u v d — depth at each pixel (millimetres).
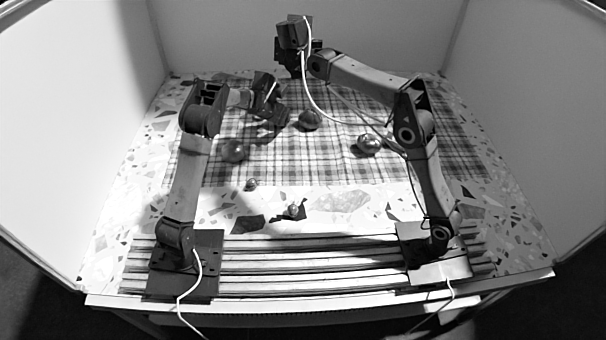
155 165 1001
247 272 742
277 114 1016
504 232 846
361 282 704
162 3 1158
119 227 824
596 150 648
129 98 1051
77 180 741
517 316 1314
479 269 722
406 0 1218
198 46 1333
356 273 721
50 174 629
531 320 1292
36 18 544
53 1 592
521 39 906
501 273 752
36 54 561
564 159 765
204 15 1224
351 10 1252
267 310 692
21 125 531
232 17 1244
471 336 1264
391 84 557
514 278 742
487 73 1132
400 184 973
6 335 1118
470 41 1227
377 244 803
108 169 909
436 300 735
